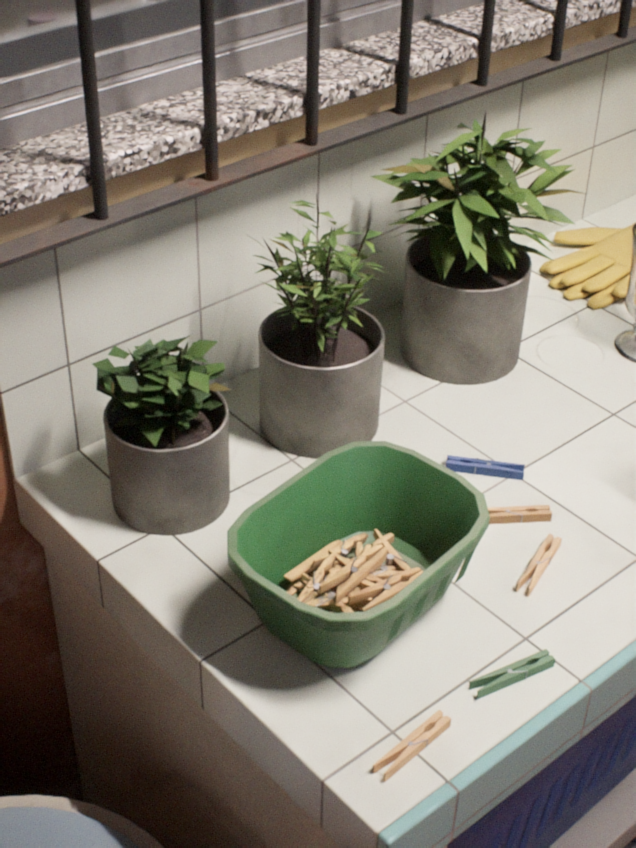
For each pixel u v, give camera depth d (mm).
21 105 1067
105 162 1051
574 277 1463
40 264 1084
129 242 1138
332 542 1096
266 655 1015
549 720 968
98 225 1058
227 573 1089
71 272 1111
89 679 1309
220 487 1129
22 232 1066
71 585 1238
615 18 1471
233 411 1274
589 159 1560
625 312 1437
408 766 930
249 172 1141
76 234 1045
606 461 1220
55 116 1086
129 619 1094
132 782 1333
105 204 1059
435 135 1346
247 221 1223
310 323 1173
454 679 998
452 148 1186
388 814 897
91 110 1005
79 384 1181
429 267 1331
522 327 1322
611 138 1570
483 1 1374
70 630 1295
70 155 1053
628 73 1528
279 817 1061
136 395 1072
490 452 1229
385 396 1299
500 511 1146
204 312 1244
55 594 1287
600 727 1263
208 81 1069
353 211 1318
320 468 1068
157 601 1061
